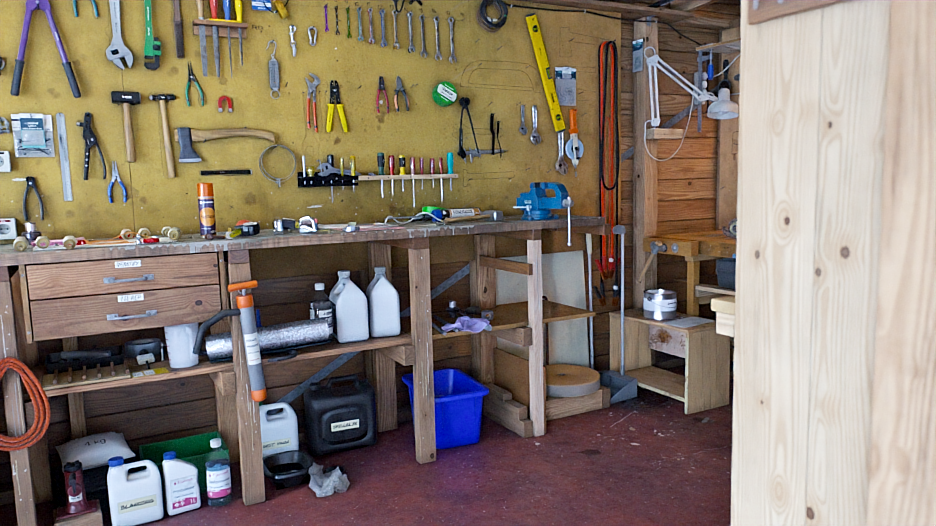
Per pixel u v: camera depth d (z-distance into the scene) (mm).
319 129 3029
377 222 3199
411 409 3421
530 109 3539
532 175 3582
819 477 1235
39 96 2526
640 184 4001
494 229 2934
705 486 2605
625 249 4074
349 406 3012
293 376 3191
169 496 2466
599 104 3732
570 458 2896
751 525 1375
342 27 3036
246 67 2860
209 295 2419
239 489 2683
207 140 2803
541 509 2458
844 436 1187
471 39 3342
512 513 2434
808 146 1201
